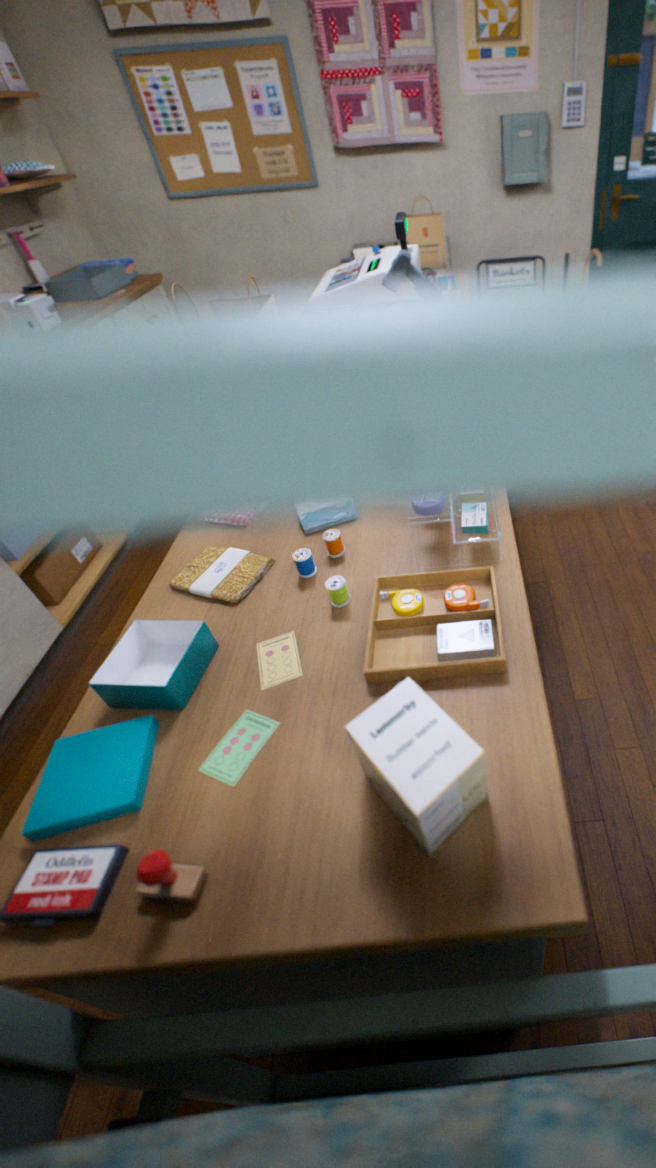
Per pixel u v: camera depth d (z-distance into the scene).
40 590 1.995
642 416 0.094
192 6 2.358
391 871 0.555
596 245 3.165
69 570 2.118
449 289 0.100
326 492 0.099
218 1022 0.520
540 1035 1.104
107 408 0.086
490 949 0.628
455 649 0.741
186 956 0.509
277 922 0.526
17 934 0.532
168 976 0.606
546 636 1.910
